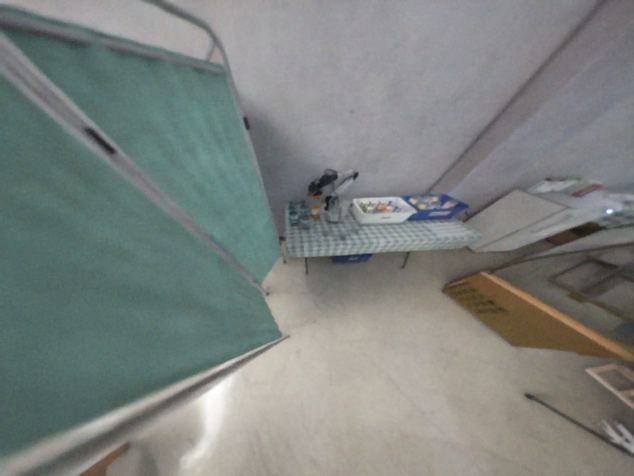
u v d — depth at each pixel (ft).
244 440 2.669
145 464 2.508
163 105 1.094
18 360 0.274
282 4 1.859
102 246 0.560
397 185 4.458
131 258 0.651
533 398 2.894
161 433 2.748
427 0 1.896
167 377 0.521
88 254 0.489
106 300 0.453
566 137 2.987
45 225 0.432
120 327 0.465
